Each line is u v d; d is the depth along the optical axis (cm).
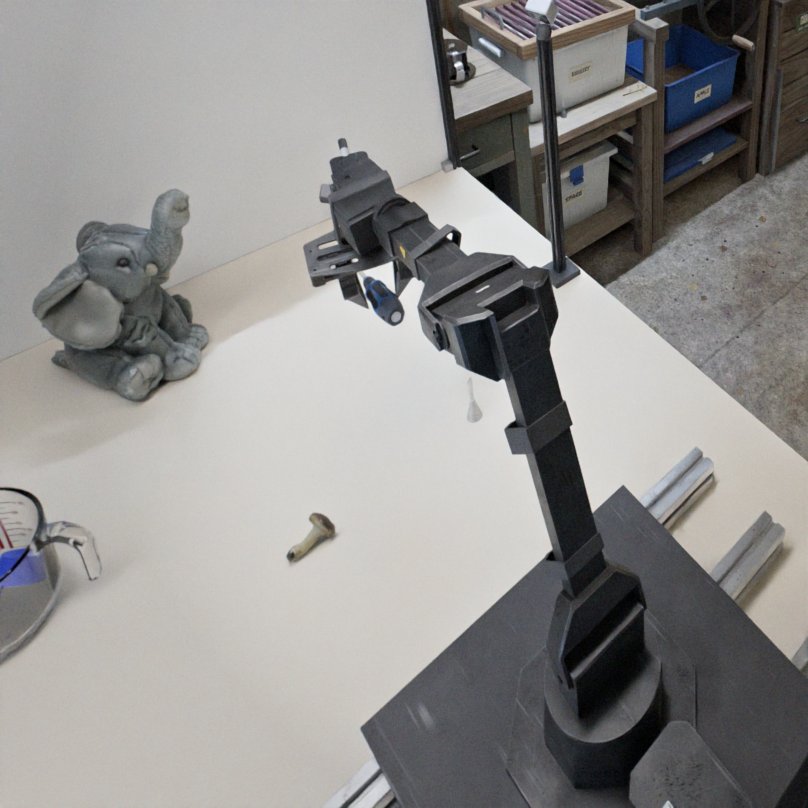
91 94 111.5
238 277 132.9
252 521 97.5
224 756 77.3
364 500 101.2
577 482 67.3
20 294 113.1
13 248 110.5
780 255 295.8
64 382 112.0
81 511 96.5
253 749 78.0
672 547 94.5
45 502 97.0
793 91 335.7
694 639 85.9
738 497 106.8
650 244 288.3
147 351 109.9
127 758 76.4
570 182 260.2
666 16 330.7
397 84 149.8
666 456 111.1
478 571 94.9
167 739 78.0
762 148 335.2
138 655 83.9
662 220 294.1
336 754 78.3
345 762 77.8
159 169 121.9
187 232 128.5
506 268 70.5
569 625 67.1
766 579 97.5
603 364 124.4
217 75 123.9
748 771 76.1
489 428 112.3
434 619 89.8
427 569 94.6
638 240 285.3
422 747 75.2
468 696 79.2
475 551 97.0
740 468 110.6
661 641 84.4
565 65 233.0
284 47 130.6
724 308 268.5
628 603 73.3
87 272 102.7
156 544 94.0
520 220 153.3
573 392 119.1
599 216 276.6
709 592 90.4
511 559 96.6
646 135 263.9
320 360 119.7
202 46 120.7
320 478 103.2
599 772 71.6
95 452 103.3
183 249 129.0
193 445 105.5
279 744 78.5
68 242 115.6
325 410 112.2
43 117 108.0
